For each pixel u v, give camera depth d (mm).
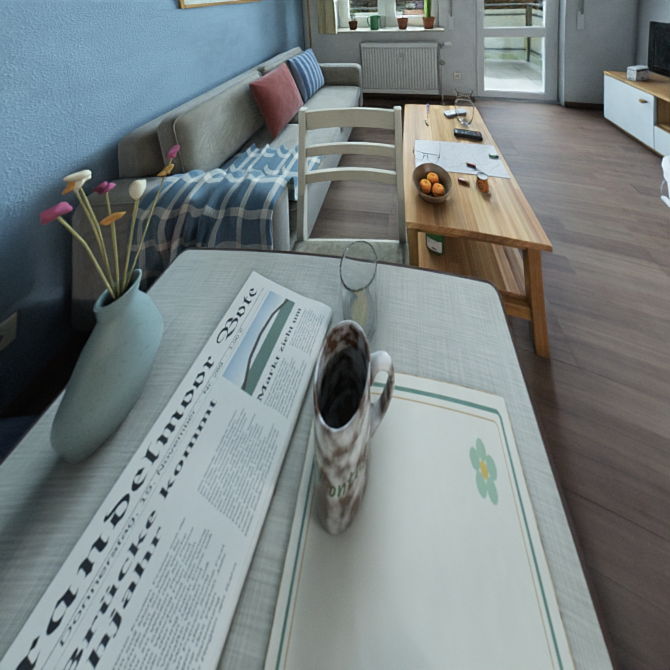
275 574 338
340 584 329
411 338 463
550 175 1694
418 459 375
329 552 339
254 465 377
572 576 336
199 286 558
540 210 1456
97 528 372
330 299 513
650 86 1942
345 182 1660
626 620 701
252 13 1971
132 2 1179
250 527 350
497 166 1223
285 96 1619
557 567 338
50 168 971
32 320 985
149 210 940
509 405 411
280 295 520
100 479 400
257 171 1013
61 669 327
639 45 2382
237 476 375
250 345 467
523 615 320
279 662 311
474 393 415
